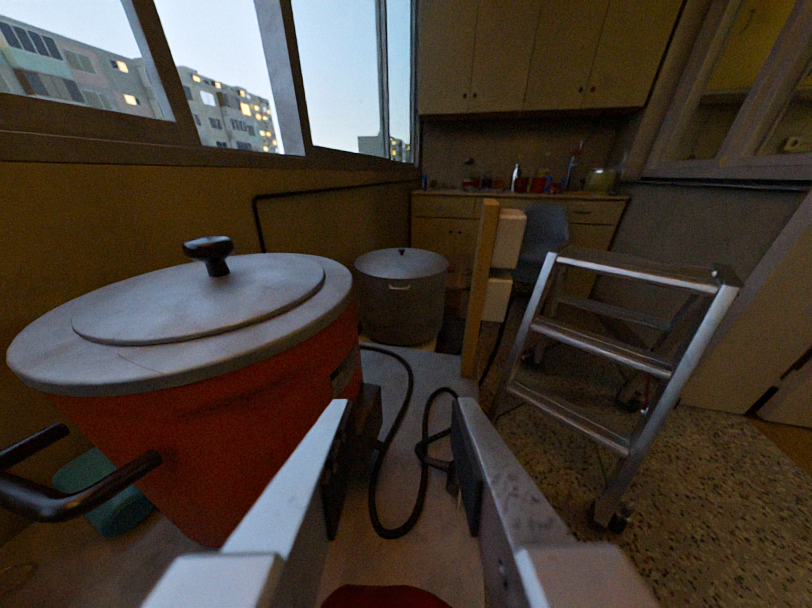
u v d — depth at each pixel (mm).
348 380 264
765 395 1199
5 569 255
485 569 61
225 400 168
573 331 819
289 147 758
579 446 1016
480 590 249
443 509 309
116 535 285
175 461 178
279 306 200
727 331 1007
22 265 280
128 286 224
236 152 538
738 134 1193
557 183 1768
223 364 155
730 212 1058
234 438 184
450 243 2129
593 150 2047
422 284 758
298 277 246
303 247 768
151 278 236
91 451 307
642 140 1737
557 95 1724
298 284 233
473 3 1609
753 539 761
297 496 55
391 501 316
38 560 266
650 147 1744
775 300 920
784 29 1046
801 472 934
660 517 808
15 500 131
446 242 2133
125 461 179
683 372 628
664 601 649
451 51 1738
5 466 153
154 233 395
